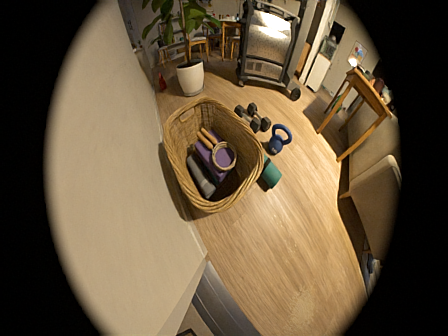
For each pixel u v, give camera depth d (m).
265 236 0.470
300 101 1.134
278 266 0.392
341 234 0.384
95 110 0.080
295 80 1.597
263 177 0.559
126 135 0.193
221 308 0.306
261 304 0.306
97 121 0.086
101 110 0.098
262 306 0.300
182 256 0.227
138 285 0.066
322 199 0.532
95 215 0.053
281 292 0.321
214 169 0.455
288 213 0.515
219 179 0.467
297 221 0.489
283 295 0.310
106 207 0.076
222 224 0.504
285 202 0.545
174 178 0.548
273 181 0.512
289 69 0.894
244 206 0.545
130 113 0.247
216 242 0.464
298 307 0.250
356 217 0.397
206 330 0.241
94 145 0.075
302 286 0.309
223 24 1.130
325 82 1.947
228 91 1.064
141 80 0.531
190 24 0.612
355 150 0.463
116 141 0.142
